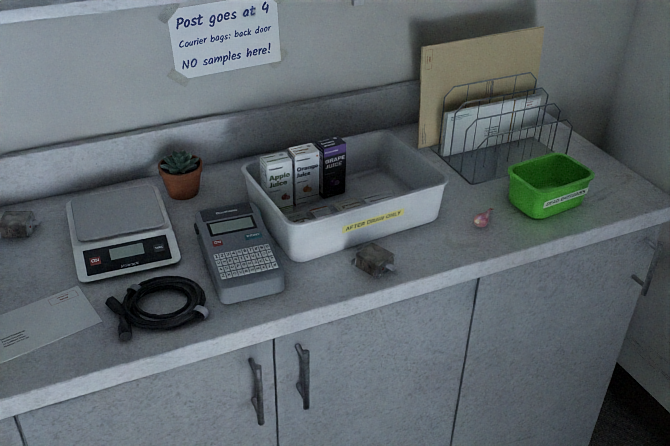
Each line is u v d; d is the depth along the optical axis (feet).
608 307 5.210
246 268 3.909
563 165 4.798
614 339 5.487
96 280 4.014
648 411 6.974
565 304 4.961
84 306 3.835
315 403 4.409
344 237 4.209
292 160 4.447
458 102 5.189
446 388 4.906
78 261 4.030
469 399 5.097
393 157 4.880
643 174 6.374
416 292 4.122
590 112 6.486
